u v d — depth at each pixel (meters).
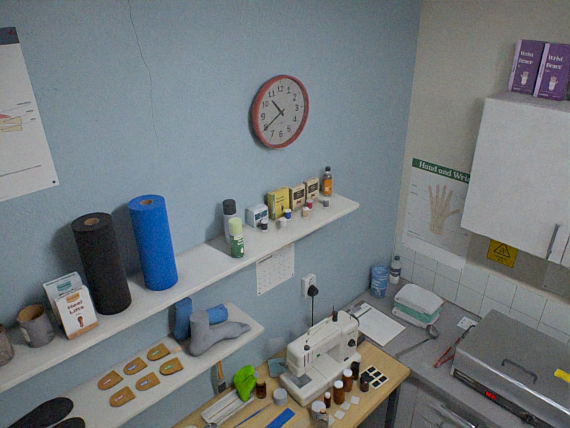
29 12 1.041
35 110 1.123
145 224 1.299
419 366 2.205
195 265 1.546
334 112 1.962
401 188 2.621
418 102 2.341
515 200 1.832
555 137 1.635
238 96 1.563
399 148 2.461
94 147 1.266
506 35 1.908
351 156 2.167
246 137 1.655
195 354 1.600
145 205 1.305
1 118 1.075
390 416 2.350
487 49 1.987
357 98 2.042
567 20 1.722
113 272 1.266
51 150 1.186
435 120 2.304
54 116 1.162
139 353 1.632
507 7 1.865
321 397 2.050
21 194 1.169
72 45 1.132
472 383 2.053
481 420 2.019
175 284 1.451
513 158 1.779
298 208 1.919
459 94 2.159
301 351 1.918
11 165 1.127
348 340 2.088
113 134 1.293
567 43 1.750
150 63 1.296
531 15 1.809
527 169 1.752
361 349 2.314
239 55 1.506
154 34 1.274
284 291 2.165
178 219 1.566
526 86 1.810
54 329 1.266
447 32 2.095
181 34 1.332
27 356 1.174
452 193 2.377
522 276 2.243
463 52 2.072
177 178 1.503
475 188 1.948
